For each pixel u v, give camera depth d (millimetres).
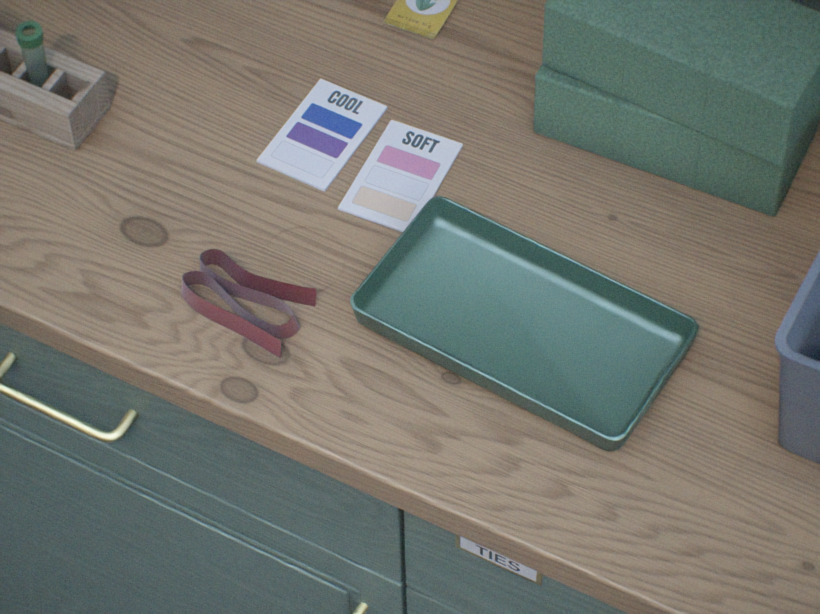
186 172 1987
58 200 1972
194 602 2237
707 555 1752
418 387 1849
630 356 1858
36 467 2181
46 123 1990
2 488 2267
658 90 1886
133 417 1980
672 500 1781
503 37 2072
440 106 2025
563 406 1831
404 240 1908
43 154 2003
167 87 2045
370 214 1951
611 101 1923
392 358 1867
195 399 1857
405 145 1995
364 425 1829
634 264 1917
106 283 1918
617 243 1931
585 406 1830
